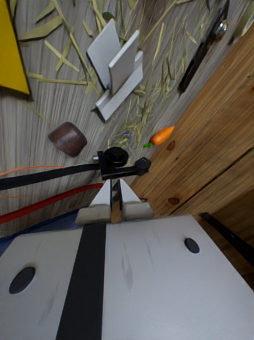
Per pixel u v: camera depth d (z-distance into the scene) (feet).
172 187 1.285
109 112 0.453
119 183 0.317
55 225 0.831
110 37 0.301
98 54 0.308
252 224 0.852
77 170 0.577
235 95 0.917
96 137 0.533
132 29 0.333
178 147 1.175
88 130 0.473
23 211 0.511
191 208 1.146
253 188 0.848
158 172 1.339
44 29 0.225
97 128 0.500
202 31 0.535
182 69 0.630
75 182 0.667
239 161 0.901
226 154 0.957
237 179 0.909
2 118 0.272
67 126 0.332
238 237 0.883
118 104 0.458
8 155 0.334
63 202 0.727
